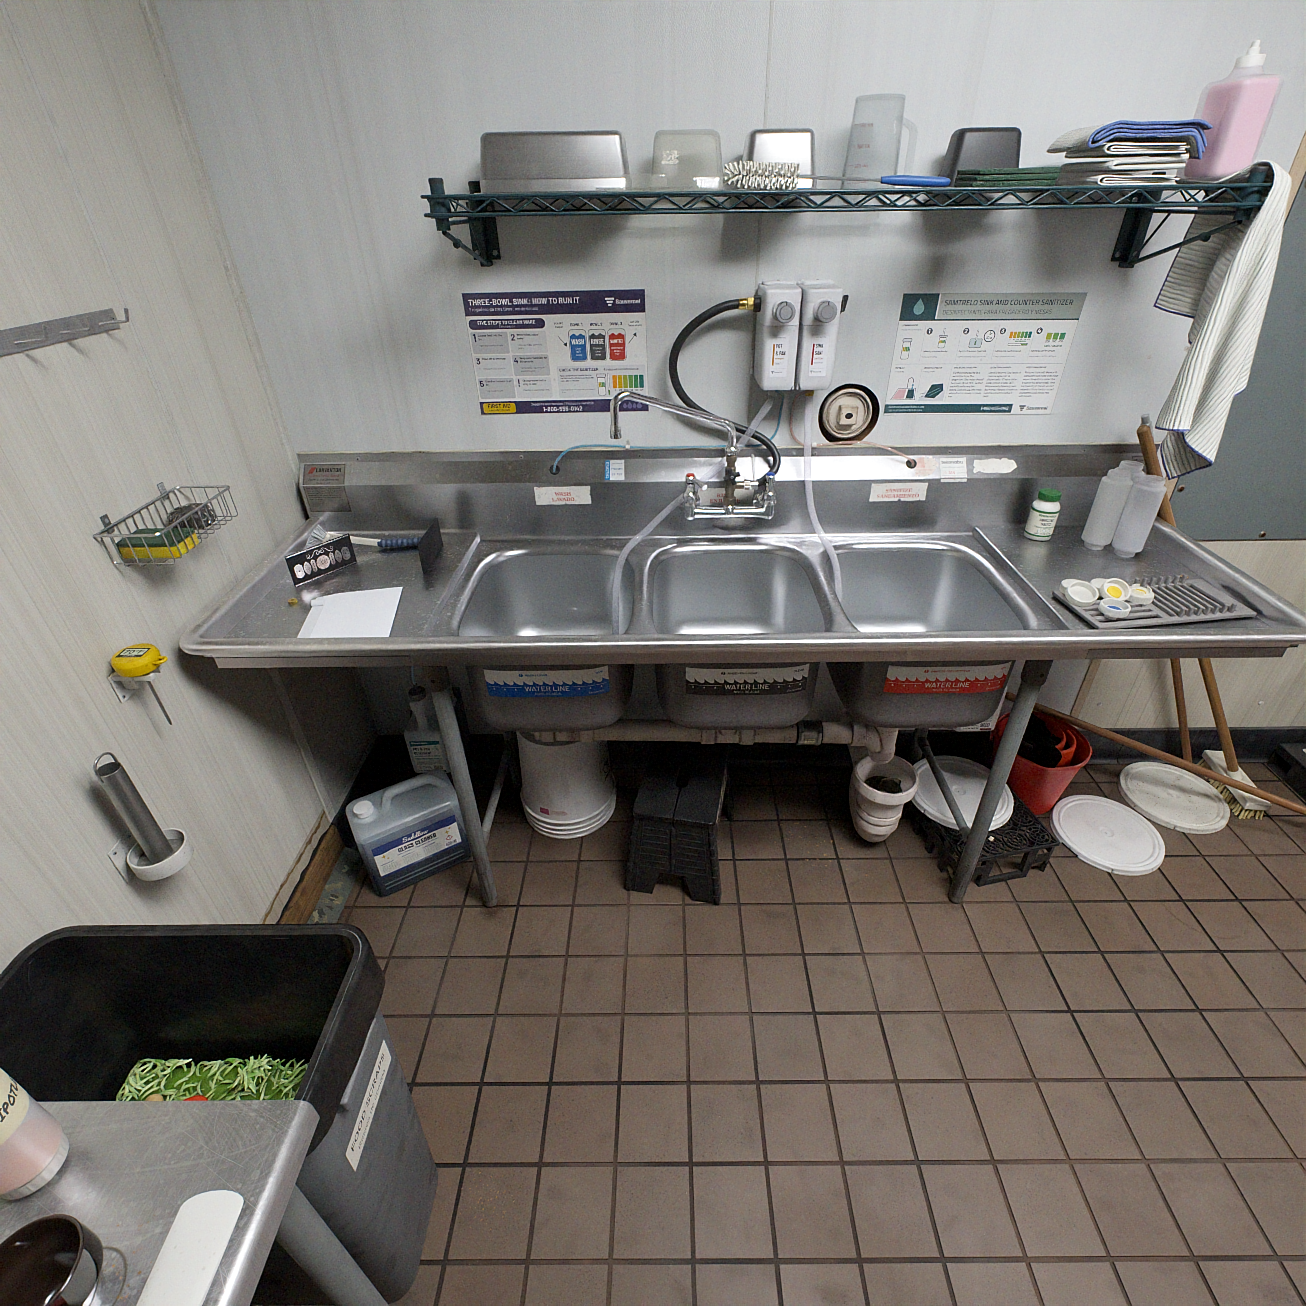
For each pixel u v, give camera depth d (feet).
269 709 5.664
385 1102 3.660
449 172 4.866
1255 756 7.887
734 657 4.560
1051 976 5.778
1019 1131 4.816
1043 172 4.127
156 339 4.447
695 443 5.934
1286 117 4.700
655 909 6.351
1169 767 7.745
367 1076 3.423
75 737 3.810
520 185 4.422
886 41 4.480
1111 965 5.840
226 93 4.623
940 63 4.541
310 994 3.648
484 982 5.778
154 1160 2.182
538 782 6.734
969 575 5.926
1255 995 5.608
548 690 5.012
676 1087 5.080
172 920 4.538
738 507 5.862
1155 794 7.420
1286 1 4.375
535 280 5.242
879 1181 4.584
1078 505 6.078
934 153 4.809
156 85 4.470
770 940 6.073
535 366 5.581
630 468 5.975
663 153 4.377
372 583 5.404
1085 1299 4.082
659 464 5.979
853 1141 4.778
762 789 7.619
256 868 5.464
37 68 3.620
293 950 3.447
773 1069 5.177
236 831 5.217
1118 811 7.223
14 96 3.490
